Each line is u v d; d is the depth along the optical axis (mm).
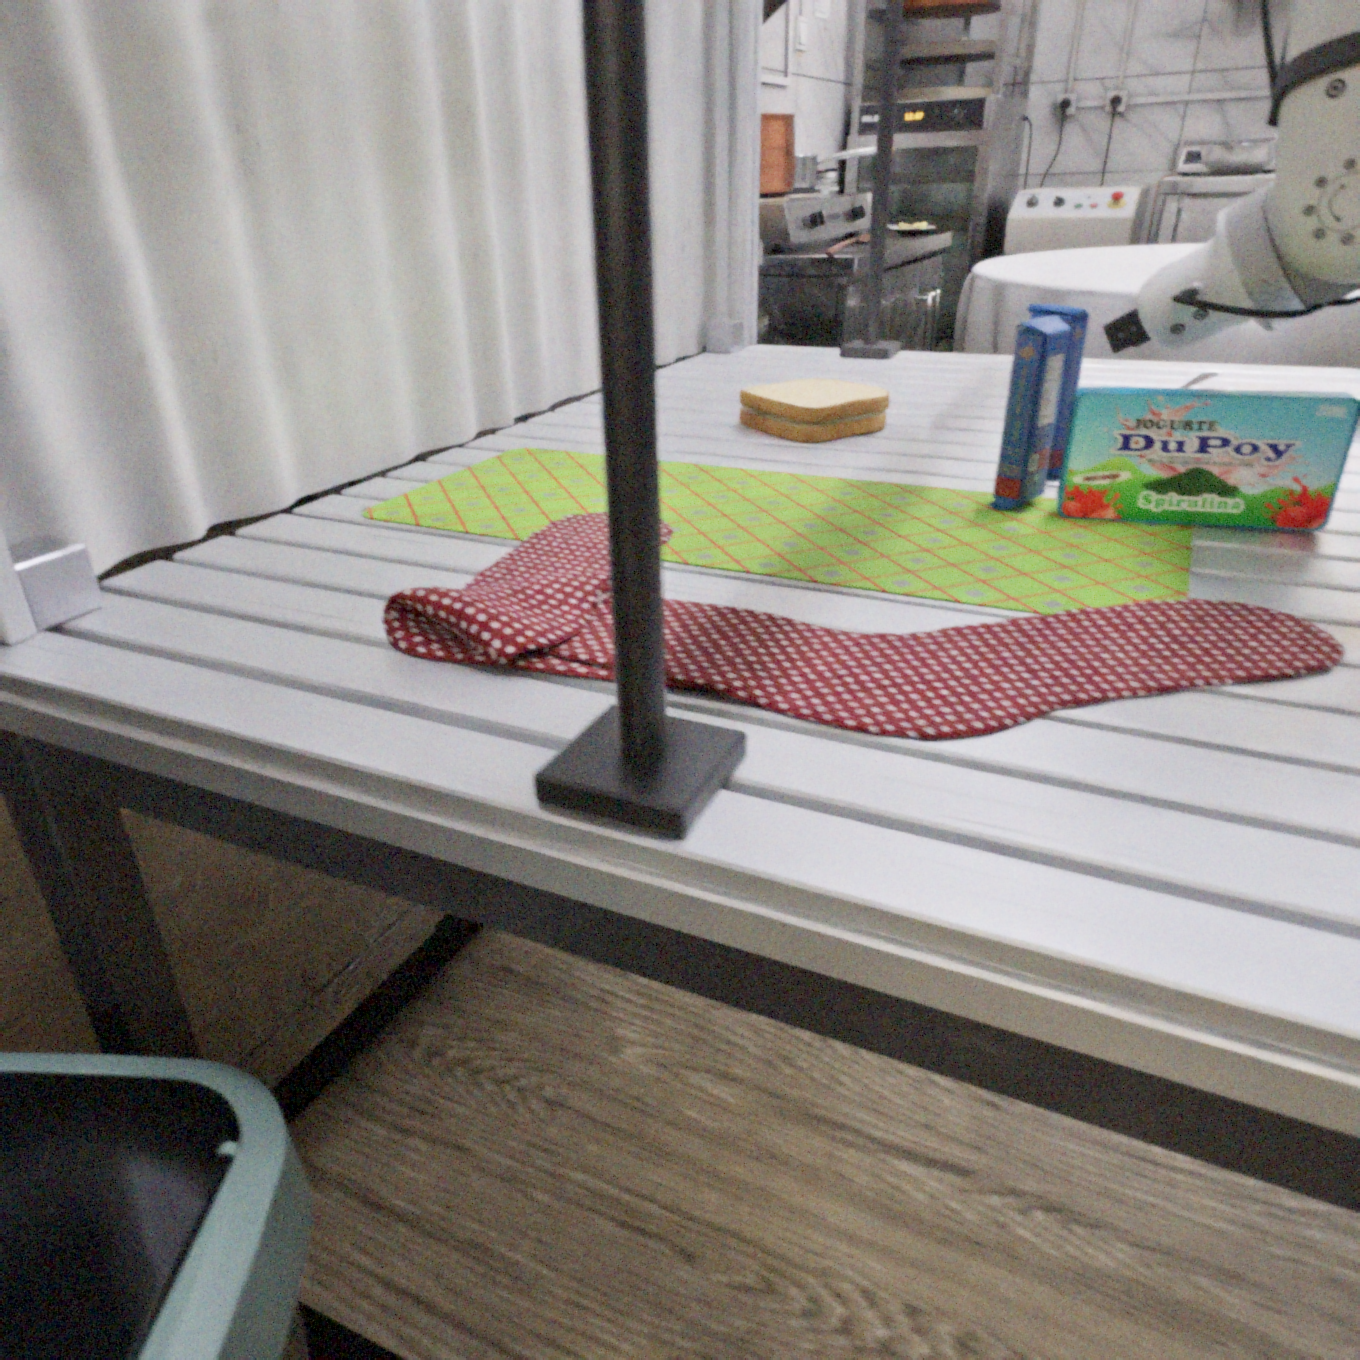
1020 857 336
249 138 631
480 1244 1020
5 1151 427
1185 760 377
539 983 1346
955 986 303
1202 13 3455
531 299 926
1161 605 498
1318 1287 965
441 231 791
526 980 1352
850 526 631
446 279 806
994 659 451
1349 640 467
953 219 3601
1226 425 586
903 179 3608
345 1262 1008
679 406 975
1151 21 3523
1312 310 567
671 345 1193
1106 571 550
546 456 808
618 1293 972
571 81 924
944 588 534
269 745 407
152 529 625
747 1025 1271
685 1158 1102
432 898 413
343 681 455
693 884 338
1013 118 3554
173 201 594
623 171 275
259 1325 389
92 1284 374
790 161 2183
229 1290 376
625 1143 1121
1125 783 364
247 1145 428
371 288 741
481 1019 1291
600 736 380
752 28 1131
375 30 707
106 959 572
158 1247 386
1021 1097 323
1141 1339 925
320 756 397
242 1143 429
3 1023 756
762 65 2870
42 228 537
